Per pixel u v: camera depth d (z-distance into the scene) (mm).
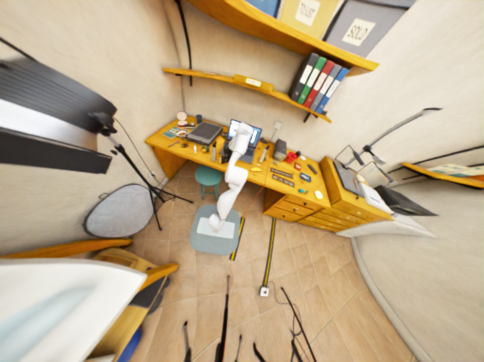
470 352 821
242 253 1130
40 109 264
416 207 916
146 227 992
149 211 1039
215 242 891
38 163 254
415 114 621
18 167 401
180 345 608
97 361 480
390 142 838
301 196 891
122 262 651
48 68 278
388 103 662
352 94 680
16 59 268
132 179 819
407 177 1061
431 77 579
